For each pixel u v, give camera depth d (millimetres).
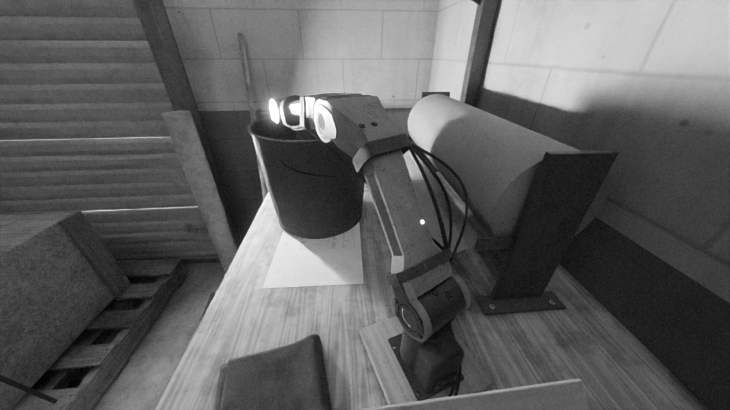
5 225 1096
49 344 1074
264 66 1315
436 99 804
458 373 358
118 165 1429
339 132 326
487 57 848
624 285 453
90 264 1256
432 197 334
